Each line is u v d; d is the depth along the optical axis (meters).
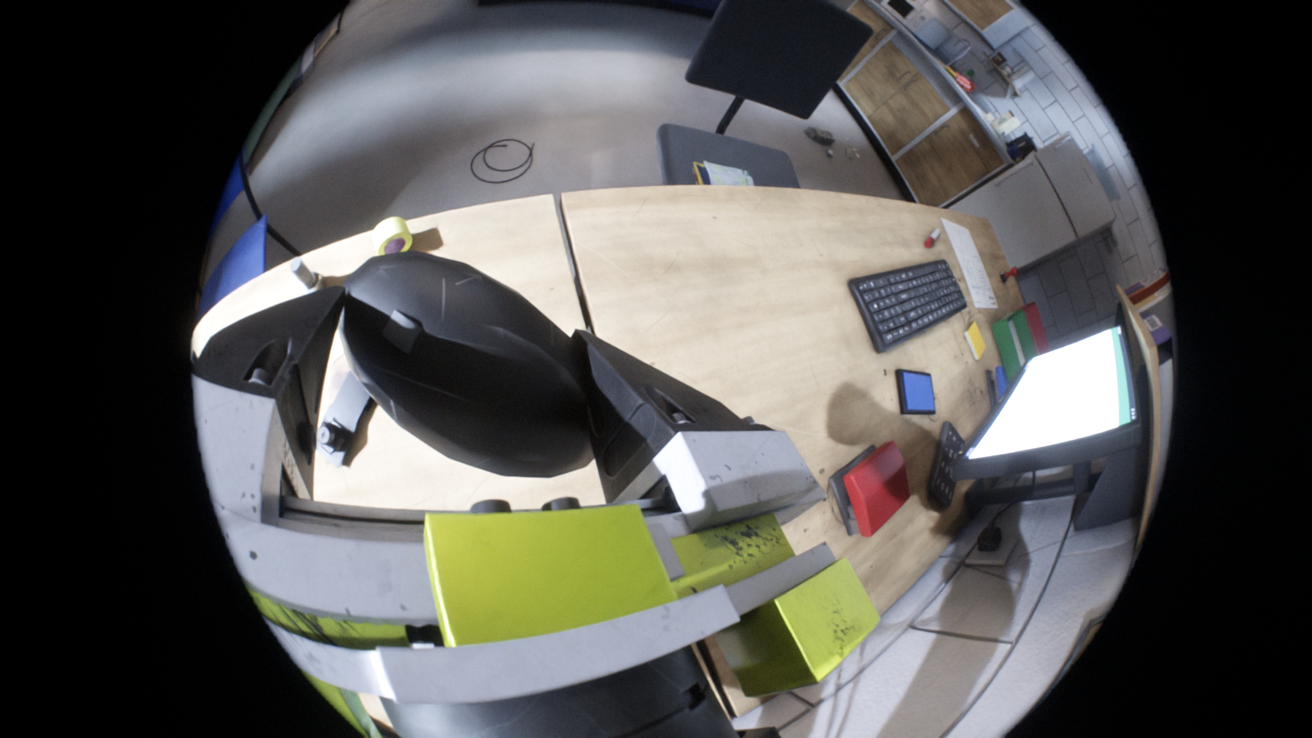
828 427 0.516
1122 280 1.170
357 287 0.079
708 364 0.469
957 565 0.498
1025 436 0.369
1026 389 0.516
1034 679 0.143
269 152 0.717
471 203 1.133
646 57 1.693
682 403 0.105
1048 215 1.326
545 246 0.427
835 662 0.052
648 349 0.444
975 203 1.758
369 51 1.036
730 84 0.844
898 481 0.478
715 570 0.072
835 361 0.553
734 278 0.519
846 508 0.484
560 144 1.330
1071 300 1.657
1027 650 0.206
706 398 0.117
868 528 0.444
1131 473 0.232
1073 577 0.251
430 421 0.090
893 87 1.954
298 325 0.051
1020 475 0.654
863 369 0.574
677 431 0.088
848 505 0.486
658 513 0.084
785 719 0.325
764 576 0.066
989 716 0.146
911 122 1.965
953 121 1.684
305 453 0.050
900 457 0.488
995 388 0.782
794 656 0.052
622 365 0.115
